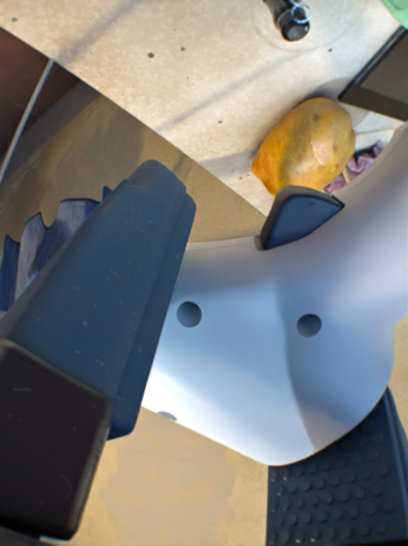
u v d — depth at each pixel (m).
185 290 0.072
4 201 1.206
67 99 1.079
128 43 0.213
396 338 0.453
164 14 0.197
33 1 0.167
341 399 0.073
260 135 0.337
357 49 0.243
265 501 0.509
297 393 0.074
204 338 0.072
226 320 0.071
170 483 0.610
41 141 1.123
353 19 0.215
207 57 0.237
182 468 0.601
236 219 0.629
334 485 0.075
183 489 0.592
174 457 0.615
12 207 1.154
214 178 0.673
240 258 0.075
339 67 0.261
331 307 0.069
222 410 0.078
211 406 0.078
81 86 1.044
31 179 1.108
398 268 0.064
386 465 0.070
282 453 0.081
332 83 0.279
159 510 0.612
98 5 0.181
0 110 1.089
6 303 0.494
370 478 0.070
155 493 0.624
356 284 0.066
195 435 0.599
